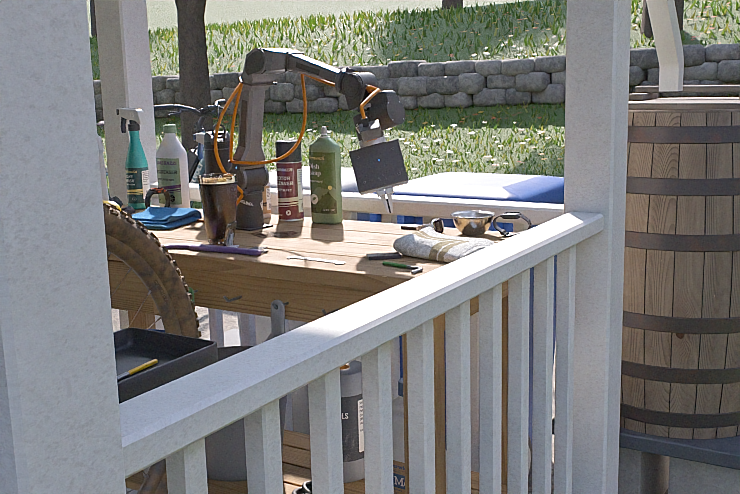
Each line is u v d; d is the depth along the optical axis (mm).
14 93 691
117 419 807
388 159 1937
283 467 2265
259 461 1069
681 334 2219
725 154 2146
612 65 1949
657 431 2318
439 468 1751
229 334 4376
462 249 1785
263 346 1109
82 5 739
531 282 2654
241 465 2182
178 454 951
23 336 715
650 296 2228
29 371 723
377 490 1313
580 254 2059
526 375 1752
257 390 1000
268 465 1068
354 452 2162
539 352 1852
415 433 1418
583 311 2079
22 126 700
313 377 1091
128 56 2687
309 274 1779
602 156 1994
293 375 1055
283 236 2120
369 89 1925
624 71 2005
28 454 728
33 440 731
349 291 1773
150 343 1228
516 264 1603
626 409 2349
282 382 1038
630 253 2243
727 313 2195
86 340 770
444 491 1778
